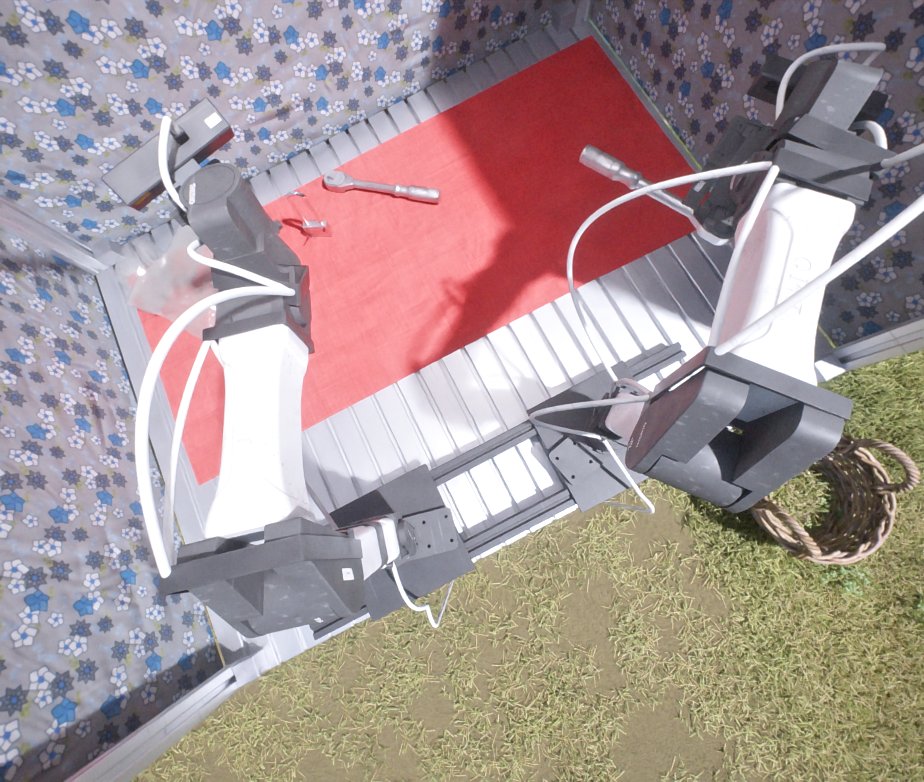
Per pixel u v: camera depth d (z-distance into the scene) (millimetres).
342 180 876
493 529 714
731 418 281
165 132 353
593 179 849
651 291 796
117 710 548
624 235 821
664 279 798
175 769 1397
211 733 1407
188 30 650
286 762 1370
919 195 538
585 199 841
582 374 779
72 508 621
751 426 322
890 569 1305
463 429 781
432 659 1387
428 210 870
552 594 1390
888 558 1313
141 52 648
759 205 308
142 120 730
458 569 701
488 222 853
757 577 1344
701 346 781
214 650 740
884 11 488
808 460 279
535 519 711
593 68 897
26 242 782
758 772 1248
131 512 715
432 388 801
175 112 743
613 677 1329
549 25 929
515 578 1409
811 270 306
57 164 730
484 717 1341
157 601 680
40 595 528
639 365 742
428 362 810
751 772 1243
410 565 710
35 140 685
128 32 620
